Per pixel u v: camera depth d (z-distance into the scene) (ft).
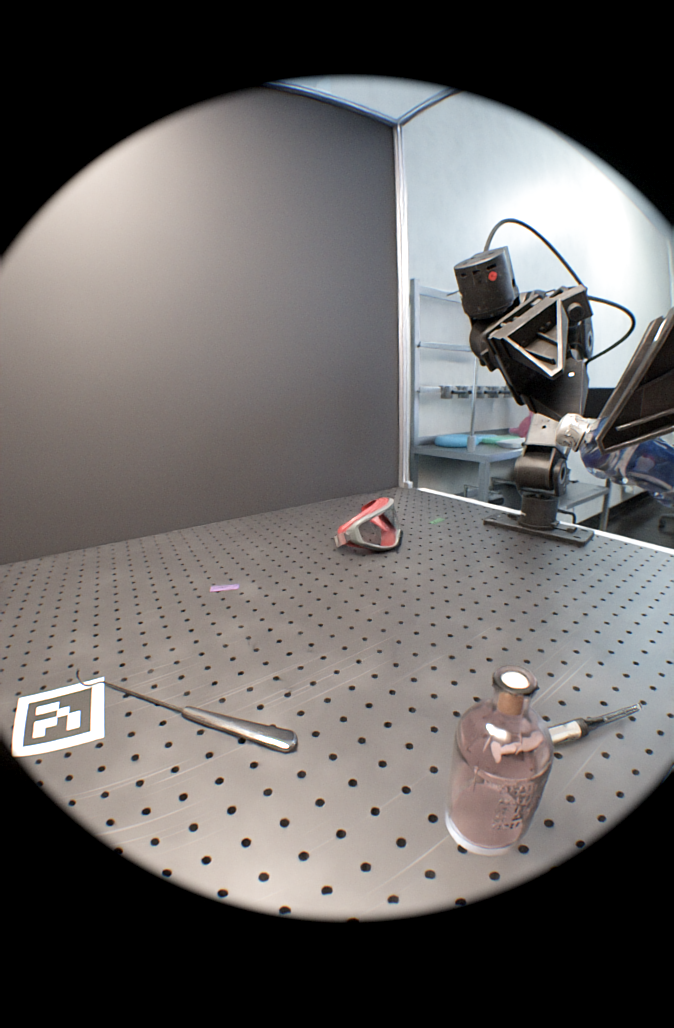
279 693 1.019
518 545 2.003
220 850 0.595
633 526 10.049
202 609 1.467
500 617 1.344
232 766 0.787
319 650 1.204
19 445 1.841
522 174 5.999
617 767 0.705
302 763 0.798
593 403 6.364
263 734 0.858
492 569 1.734
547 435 2.027
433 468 6.083
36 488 1.929
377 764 0.790
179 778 0.748
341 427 3.003
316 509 2.824
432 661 1.131
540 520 2.113
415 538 2.162
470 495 6.544
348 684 1.049
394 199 2.846
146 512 2.306
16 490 1.870
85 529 2.119
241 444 2.571
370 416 3.144
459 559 1.858
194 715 0.915
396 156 2.739
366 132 2.571
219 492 2.550
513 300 1.442
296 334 2.634
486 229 5.730
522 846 0.581
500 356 1.208
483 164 5.431
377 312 2.979
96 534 2.160
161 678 1.072
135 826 0.620
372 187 2.713
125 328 2.031
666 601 1.344
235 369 2.446
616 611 1.318
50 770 0.712
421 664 1.120
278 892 0.519
